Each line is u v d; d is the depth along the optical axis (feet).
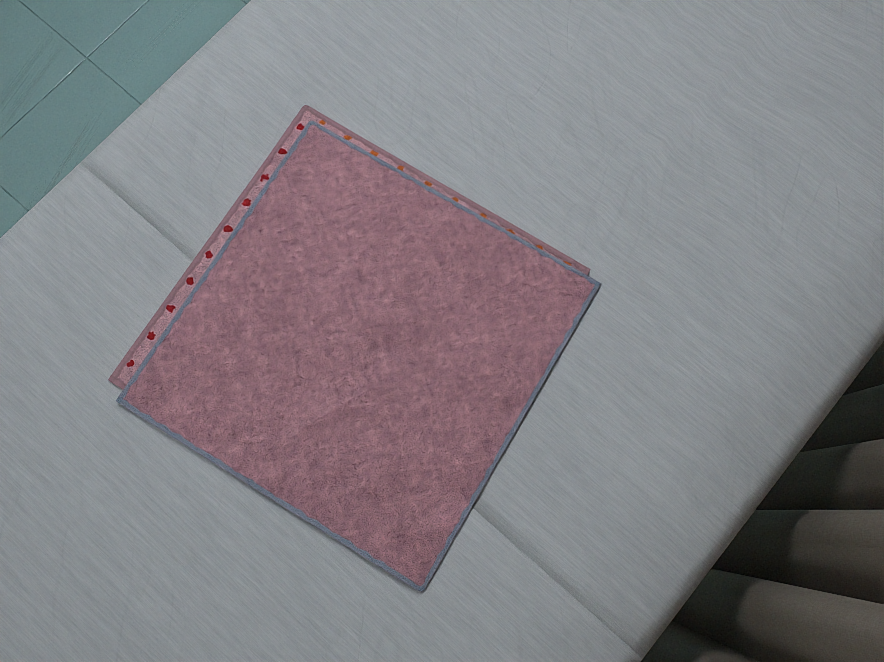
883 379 2.647
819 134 2.118
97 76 5.118
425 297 2.005
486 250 2.032
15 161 4.989
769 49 2.173
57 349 1.985
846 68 2.161
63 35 5.180
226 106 2.125
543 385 1.971
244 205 2.064
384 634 1.844
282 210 2.054
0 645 1.838
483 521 1.900
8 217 4.908
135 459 1.930
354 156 2.087
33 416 1.951
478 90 2.145
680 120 2.127
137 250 2.039
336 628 1.847
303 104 2.130
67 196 2.095
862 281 2.030
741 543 2.592
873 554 1.812
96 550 1.884
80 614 1.853
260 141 2.106
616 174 2.094
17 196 4.938
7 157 4.994
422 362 1.969
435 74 2.155
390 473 1.910
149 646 1.838
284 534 1.893
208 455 1.919
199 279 2.021
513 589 1.861
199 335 1.982
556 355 1.976
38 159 4.992
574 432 1.945
